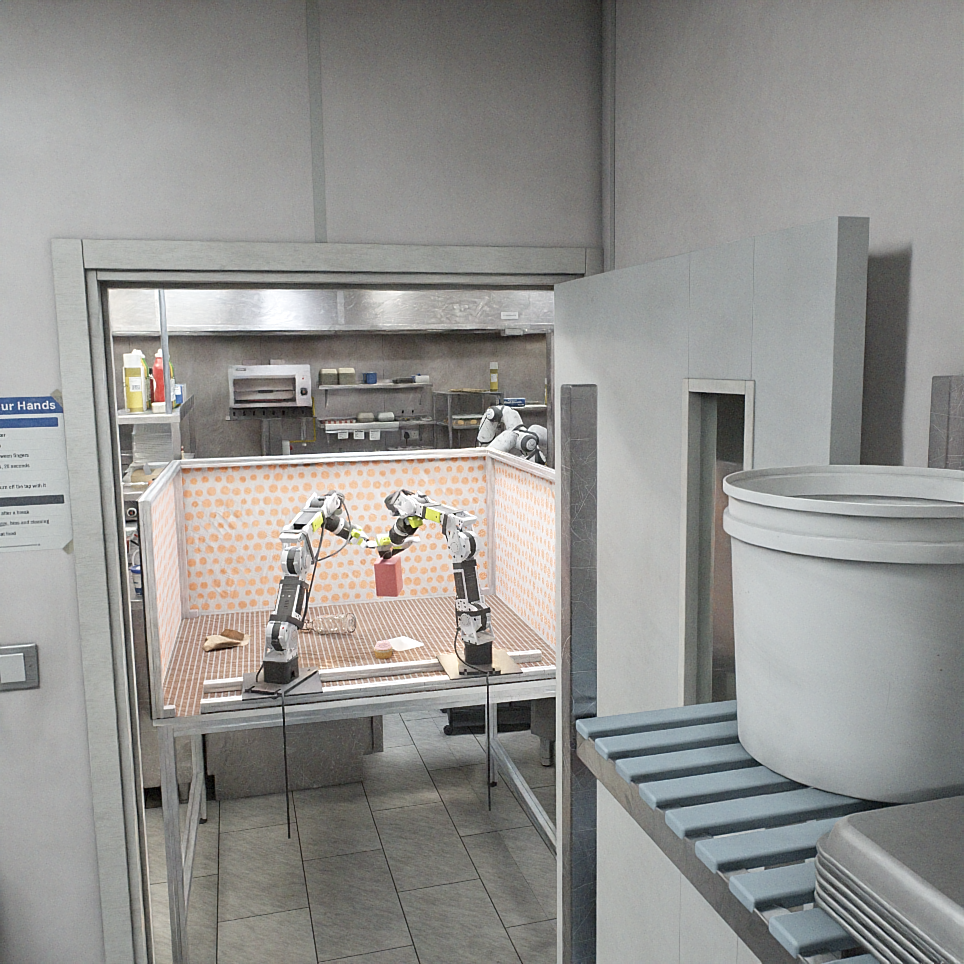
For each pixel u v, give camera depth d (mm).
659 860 1621
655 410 1547
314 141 1828
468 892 3175
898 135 1122
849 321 1087
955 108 1033
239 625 3471
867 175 1179
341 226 1864
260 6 1772
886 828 594
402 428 7849
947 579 712
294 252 1833
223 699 2632
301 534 2787
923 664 725
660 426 1532
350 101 1838
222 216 1802
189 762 3786
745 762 844
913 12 1087
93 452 1780
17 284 1721
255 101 1791
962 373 1043
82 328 1748
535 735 4491
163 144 1757
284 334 7443
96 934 1913
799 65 1304
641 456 1609
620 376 1679
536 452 5776
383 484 3727
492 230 1947
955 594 715
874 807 764
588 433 909
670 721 933
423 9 1853
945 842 576
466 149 1911
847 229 1071
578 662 937
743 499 796
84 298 1742
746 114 1440
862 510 711
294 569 2790
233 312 6205
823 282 1097
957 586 713
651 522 1584
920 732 736
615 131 1915
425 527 3792
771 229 1390
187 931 2981
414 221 1901
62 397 1755
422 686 2756
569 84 1951
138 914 1930
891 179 1137
